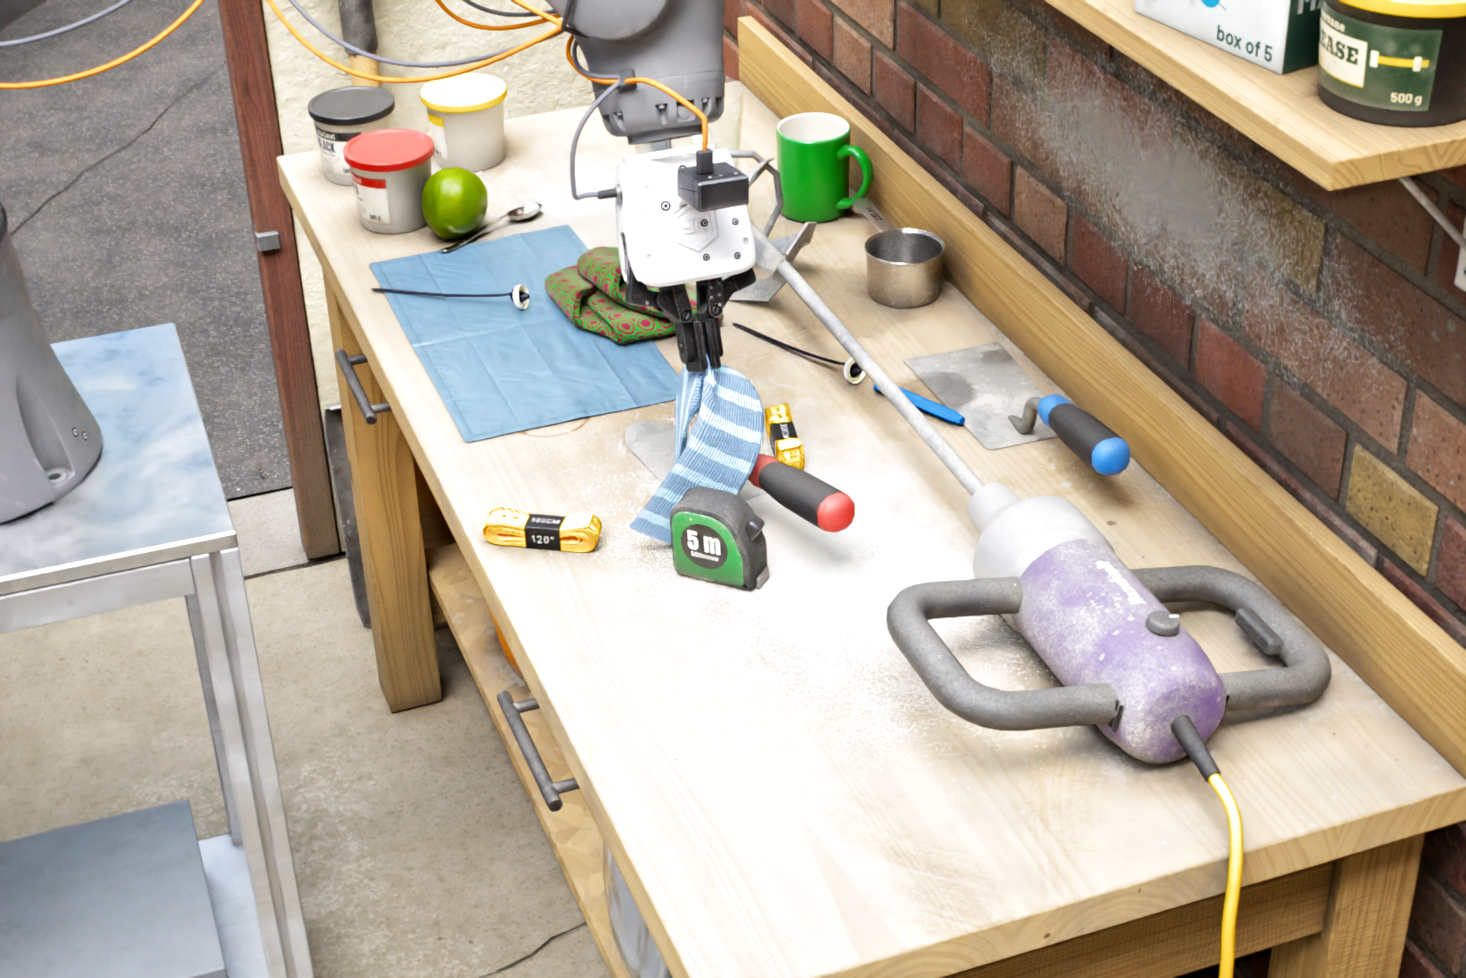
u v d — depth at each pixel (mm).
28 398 1836
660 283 1697
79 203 4250
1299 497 1746
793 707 1633
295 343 2987
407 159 2298
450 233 2306
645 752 1592
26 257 4053
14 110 4662
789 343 2114
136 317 3837
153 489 1868
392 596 2768
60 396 1871
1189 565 1706
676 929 1436
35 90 4758
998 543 1669
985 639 1699
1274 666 1661
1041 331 2038
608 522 1853
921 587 1608
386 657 2811
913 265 2140
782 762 1579
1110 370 1923
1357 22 1272
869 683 1654
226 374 3654
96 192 4292
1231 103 1344
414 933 2513
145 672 2951
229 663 1872
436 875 2596
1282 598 1728
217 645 1858
